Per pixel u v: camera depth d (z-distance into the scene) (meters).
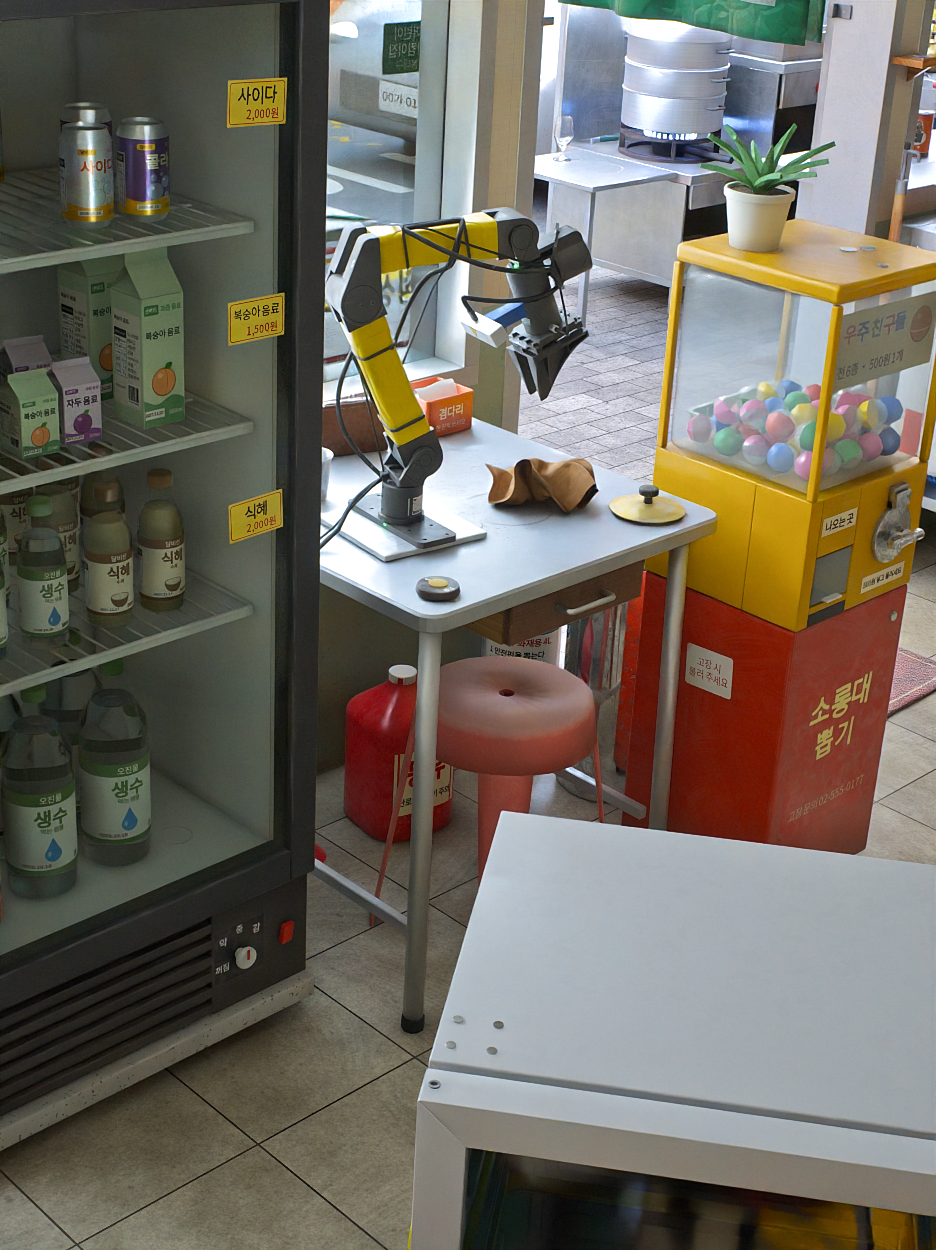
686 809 3.315
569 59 6.626
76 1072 2.676
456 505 2.996
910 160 4.349
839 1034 1.588
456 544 2.848
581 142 6.768
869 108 4.225
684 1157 1.468
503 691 3.052
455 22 3.332
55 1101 2.643
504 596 2.700
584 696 3.038
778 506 2.991
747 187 2.998
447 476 3.110
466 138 3.387
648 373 6.072
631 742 3.371
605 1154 1.479
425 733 2.737
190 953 2.757
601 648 3.475
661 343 6.382
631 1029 1.580
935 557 4.798
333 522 2.878
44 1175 2.617
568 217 6.792
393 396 2.772
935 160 4.708
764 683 3.109
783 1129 1.476
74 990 2.620
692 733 3.257
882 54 4.166
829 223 4.380
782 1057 1.557
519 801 2.946
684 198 6.391
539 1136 1.482
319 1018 2.965
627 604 3.428
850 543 3.060
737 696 3.159
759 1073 1.536
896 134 4.278
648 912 1.739
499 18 3.317
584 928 1.710
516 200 3.496
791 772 3.174
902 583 3.223
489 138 3.395
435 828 3.473
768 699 3.112
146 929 2.649
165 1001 2.754
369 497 2.951
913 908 1.767
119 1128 2.711
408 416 2.791
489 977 1.636
